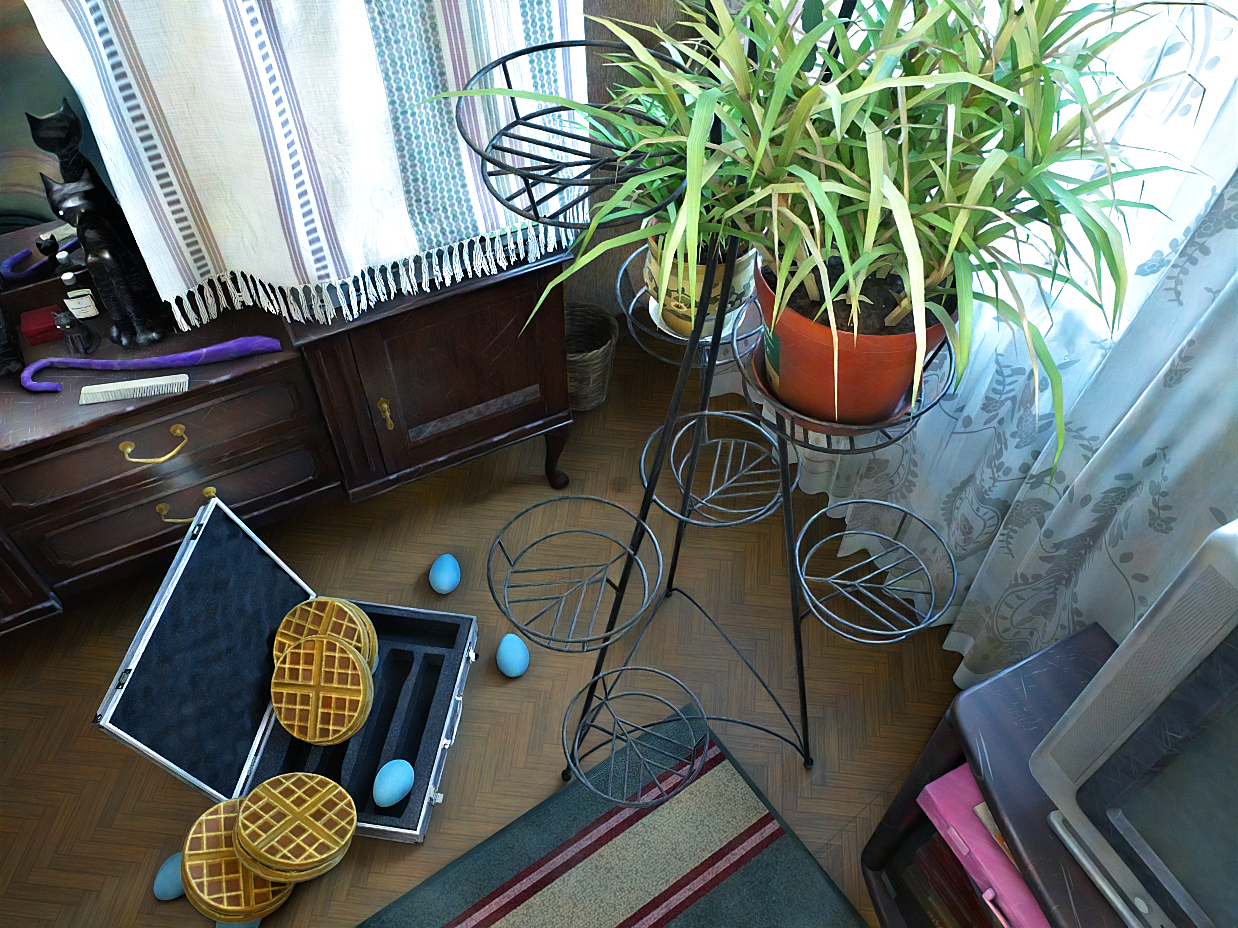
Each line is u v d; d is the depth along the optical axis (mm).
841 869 1613
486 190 1491
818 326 814
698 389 2283
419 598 1926
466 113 1411
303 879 1477
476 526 2035
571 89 1488
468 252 1542
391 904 1564
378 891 1585
